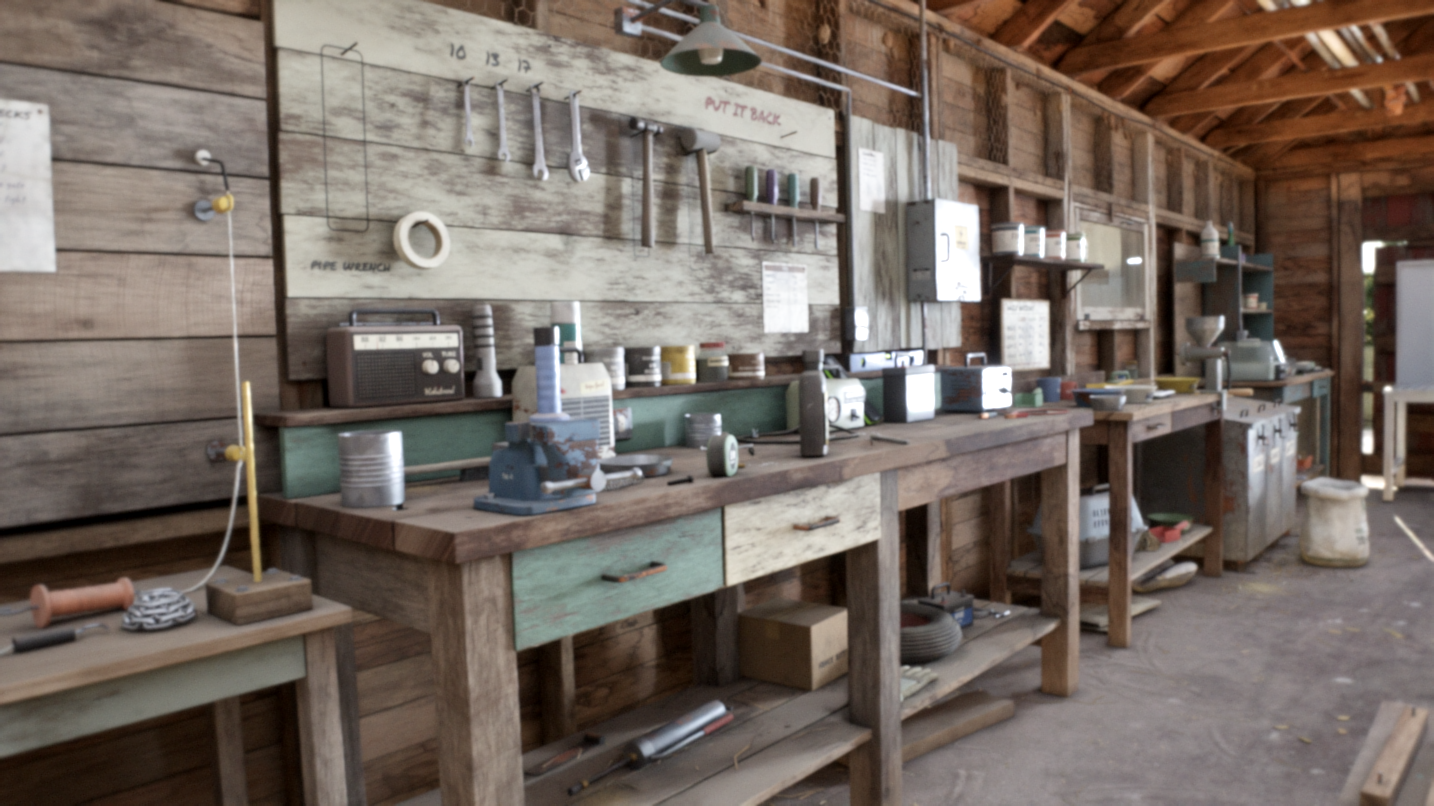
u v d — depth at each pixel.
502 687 1.433
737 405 2.546
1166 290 5.913
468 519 1.423
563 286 2.259
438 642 1.427
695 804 1.892
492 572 1.417
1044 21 3.907
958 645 2.829
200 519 1.681
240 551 1.821
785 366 3.069
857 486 2.116
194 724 1.760
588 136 2.306
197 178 1.648
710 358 2.493
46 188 1.473
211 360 1.673
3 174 1.428
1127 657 3.408
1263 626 3.687
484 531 1.365
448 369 1.905
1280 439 4.957
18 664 1.154
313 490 1.695
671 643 2.704
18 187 1.444
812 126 2.970
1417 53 6.529
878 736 2.224
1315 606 3.916
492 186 2.106
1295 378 5.707
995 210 4.089
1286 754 2.557
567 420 1.487
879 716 2.219
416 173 1.967
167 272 1.615
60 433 1.498
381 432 1.645
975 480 2.550
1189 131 5.785
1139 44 4.224
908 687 2.432
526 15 2.229
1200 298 6.098
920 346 3.473
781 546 1.919
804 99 3.119
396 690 2.075
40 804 1.568
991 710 2.860
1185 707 2.925
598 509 1.523
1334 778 2.399
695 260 2.591
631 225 2.416
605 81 2.343
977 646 2.810
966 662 2.675
